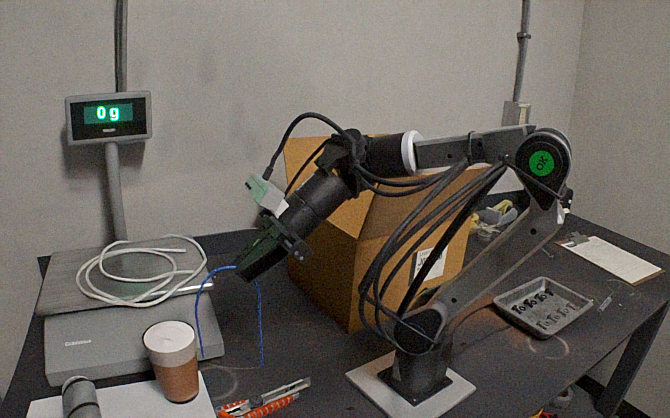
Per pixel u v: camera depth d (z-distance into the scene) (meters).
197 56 0.834
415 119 1.188
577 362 0.644
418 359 0.543
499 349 0.693
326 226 0.741
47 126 0.716
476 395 0.581
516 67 1.337
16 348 0.811
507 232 0.442
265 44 0.900
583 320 0.775
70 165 0.768
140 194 0.872
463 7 1.137
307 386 0.578
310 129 1.033
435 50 1.140
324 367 0.639
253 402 0.523
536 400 0.561
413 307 0.550
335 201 0.528
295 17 0.910
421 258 0.772
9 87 0.652
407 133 0.489
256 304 0.802
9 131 0.677
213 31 0.831
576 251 1.120
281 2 0.880
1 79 0.640
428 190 0.670
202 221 0.971
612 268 1.011
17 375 0.512
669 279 0.954
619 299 0.855
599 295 0.876
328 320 0.768
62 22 0.664
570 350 0.679
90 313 0.572
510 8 1.234
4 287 0.759
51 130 0.723
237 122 0.933
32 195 0.740
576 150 1.613
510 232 0.437
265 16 0.875
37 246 0.777
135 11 0.731
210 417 0.506
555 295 0.869
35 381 0.508
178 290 0.643
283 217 0.514
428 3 1.073
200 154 0.915
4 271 0.750
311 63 0.972
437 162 0.467
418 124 1.200
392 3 1.019
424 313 0.503
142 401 0.512
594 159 1.536
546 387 0.588
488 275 0.462
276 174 1.029
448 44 1.156
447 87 1.208
